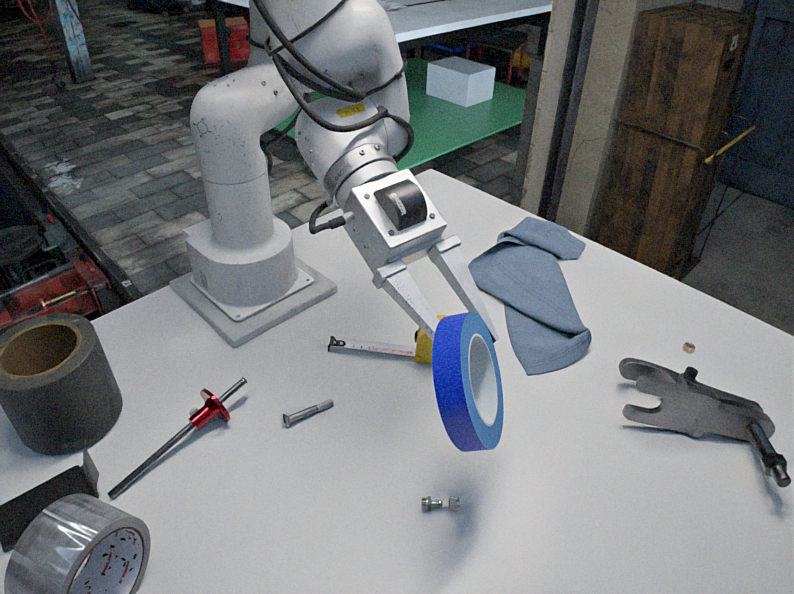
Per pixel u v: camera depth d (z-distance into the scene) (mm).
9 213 3654
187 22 5705
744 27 1620
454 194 1042
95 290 2140
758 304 2094
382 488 554
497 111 3002
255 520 523
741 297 2127
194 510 528
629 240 2057
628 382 673
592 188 2049
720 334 745
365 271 844
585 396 655
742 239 2472
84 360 539
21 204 3051
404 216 526
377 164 556
